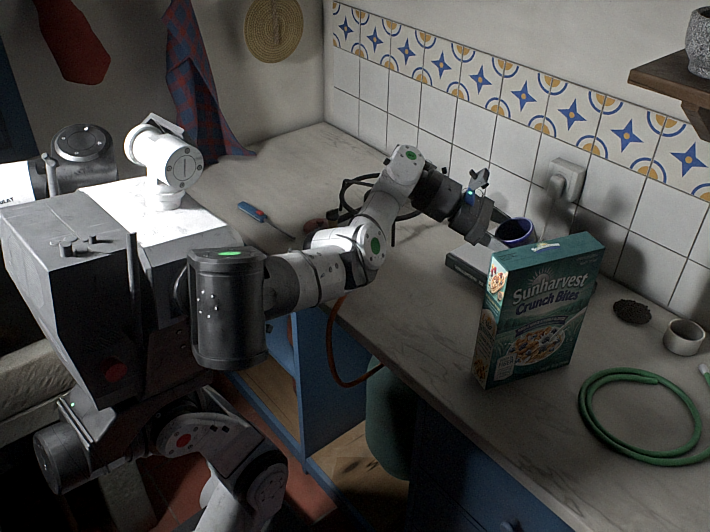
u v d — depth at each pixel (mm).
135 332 844
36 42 1507
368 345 1323
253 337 801
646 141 1295
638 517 992
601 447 1100
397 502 1892
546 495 1031
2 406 1325
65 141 999
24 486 2021
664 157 1277
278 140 2079
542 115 1476
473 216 1195
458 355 1280
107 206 913
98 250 807
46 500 1981
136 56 1683
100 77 1533
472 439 1143
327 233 1035
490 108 1593
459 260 1475
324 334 1752
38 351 1336
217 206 1738
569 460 1077
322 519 1940
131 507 1796
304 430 1926
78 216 877
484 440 1114
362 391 2040
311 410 1897
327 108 2189
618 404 1179
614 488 1034
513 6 1433
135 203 933
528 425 1137
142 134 903
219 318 782
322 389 1881
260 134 2077
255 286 795
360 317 1371
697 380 1230
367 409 1856
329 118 2203
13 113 1541
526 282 1057
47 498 1987
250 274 786
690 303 1357
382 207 1115
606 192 1418
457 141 1733
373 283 1468
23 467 2078
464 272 1466
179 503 1979
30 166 1014
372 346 1310
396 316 1375
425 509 1462
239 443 1280
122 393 941
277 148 2031
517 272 1033
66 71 1489
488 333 1137
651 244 1378
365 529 1824
